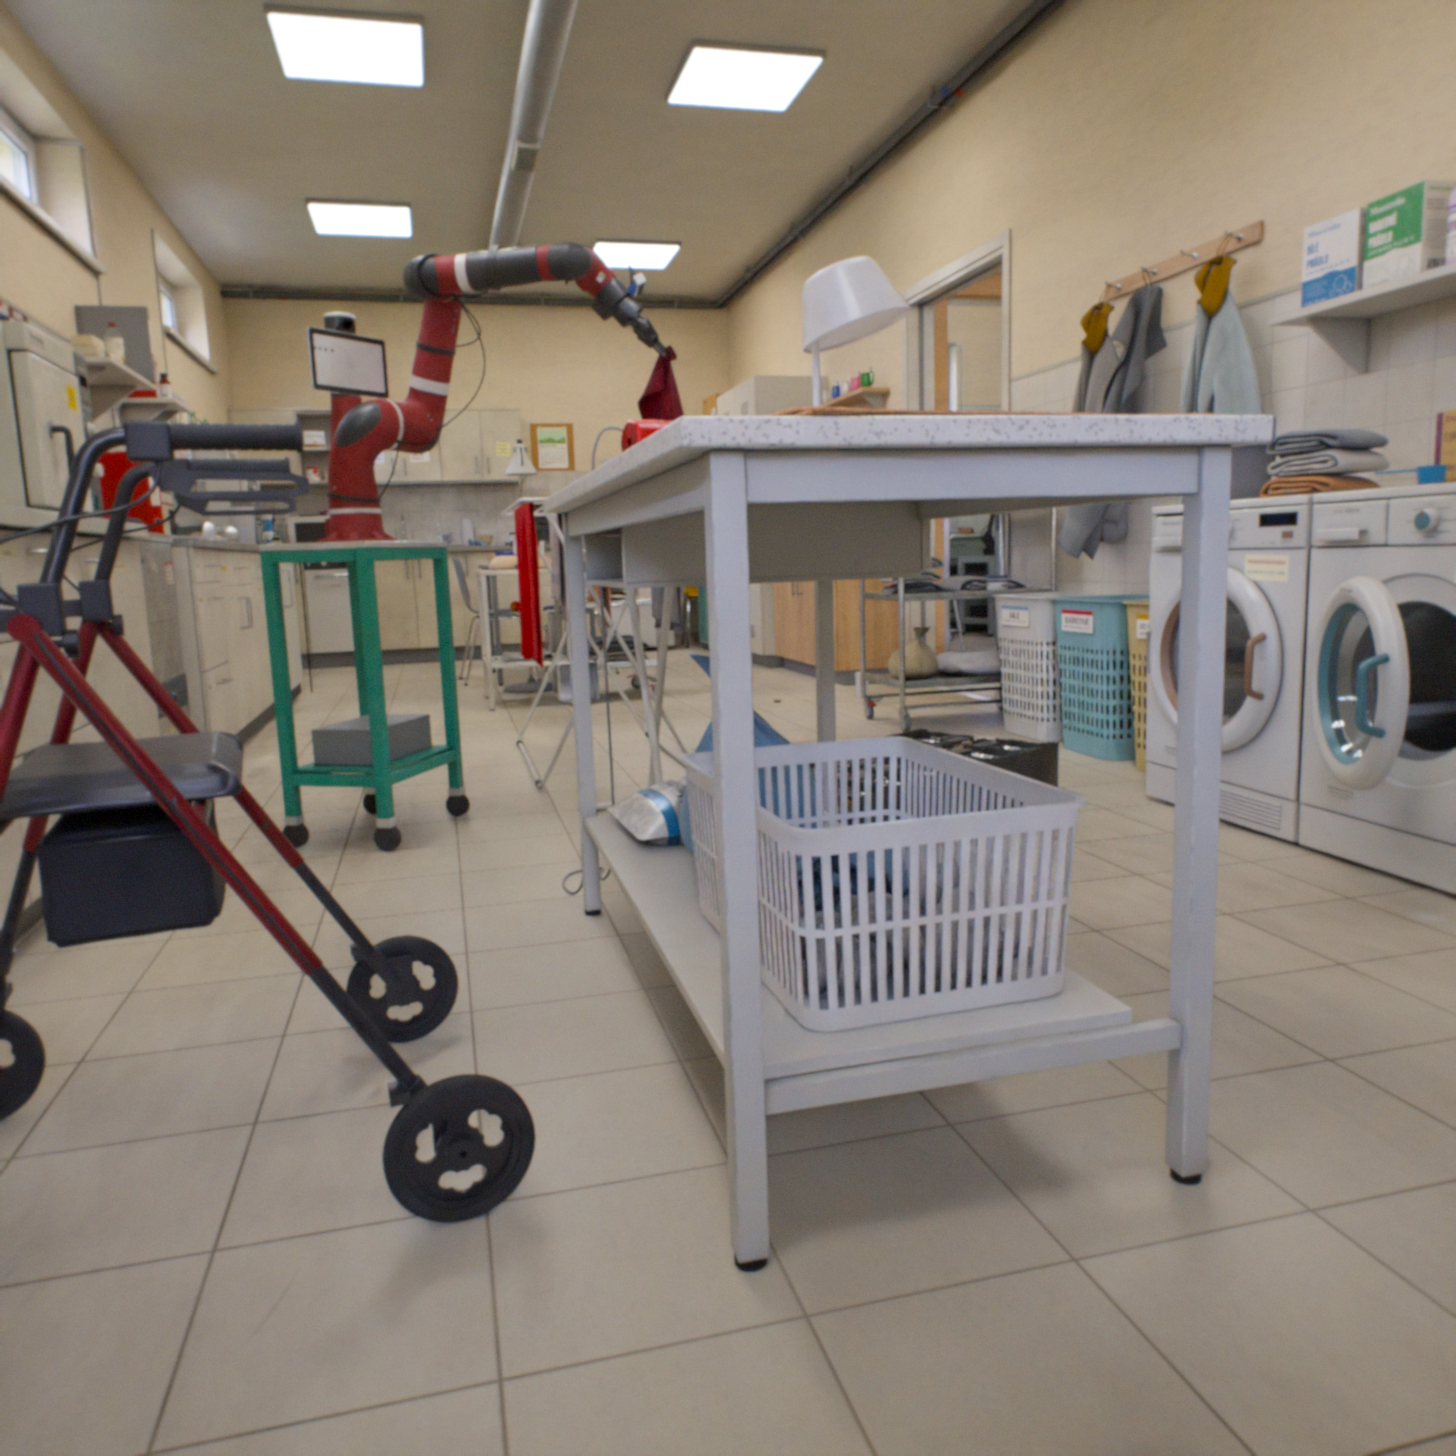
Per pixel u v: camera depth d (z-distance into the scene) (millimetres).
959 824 1250
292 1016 1907
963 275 5416
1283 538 2684
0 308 3971
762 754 1723
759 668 7516
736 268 8520
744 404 7456
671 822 2083
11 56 4276
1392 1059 1617
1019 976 1312
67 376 2979
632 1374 1043
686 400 9589
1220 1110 1489
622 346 9392
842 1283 1162
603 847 2103
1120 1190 1313
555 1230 1271
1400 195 2804
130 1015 1935
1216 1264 1173
